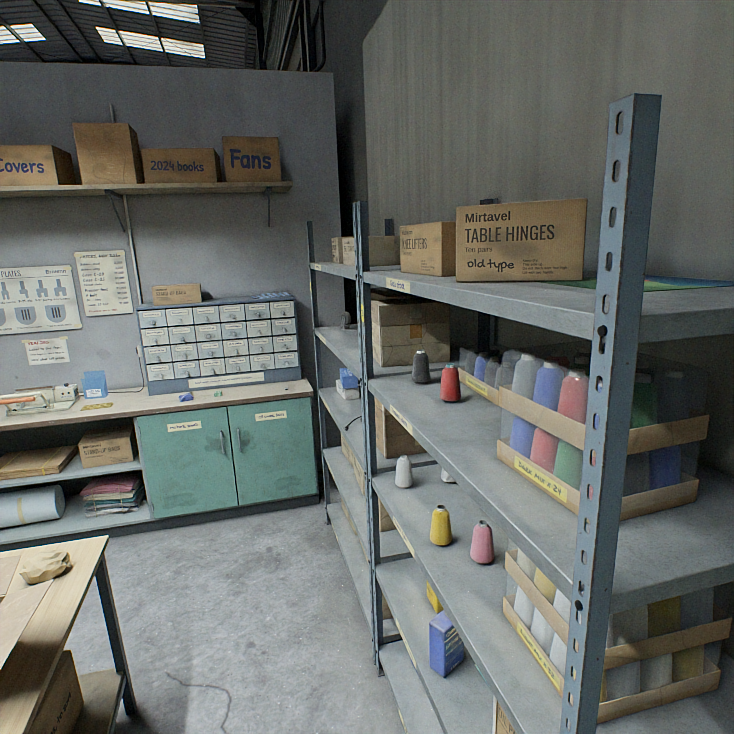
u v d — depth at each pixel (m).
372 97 3.016
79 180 3.095
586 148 1.273
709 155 0.947
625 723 0.867
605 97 1.191
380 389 1.628
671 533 0.784
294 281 3.588
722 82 0.906
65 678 1.625
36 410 2.975
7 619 1.213
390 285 1.362
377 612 2.024
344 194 4.020
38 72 2.908
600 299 0.567
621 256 0.530
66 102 2.980
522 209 0.994
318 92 3.329
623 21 1.112
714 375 0.987
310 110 3.343
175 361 3.238
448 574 1.284
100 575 1.768
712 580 0.702
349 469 2.808
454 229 1.261
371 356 1.753
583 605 0.655
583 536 0.641
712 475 0.964
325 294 3.668
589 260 1.307
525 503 0.893
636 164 0.508
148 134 3.133
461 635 1.109
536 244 1.000
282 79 3.254
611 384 0.567
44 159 2.746
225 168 3.003
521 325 1.662
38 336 3.244
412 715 1.749
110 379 3.423
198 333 3.224
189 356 3.244
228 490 3.234
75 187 2.800
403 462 1.722
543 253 0.999
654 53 1.042
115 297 3.296
